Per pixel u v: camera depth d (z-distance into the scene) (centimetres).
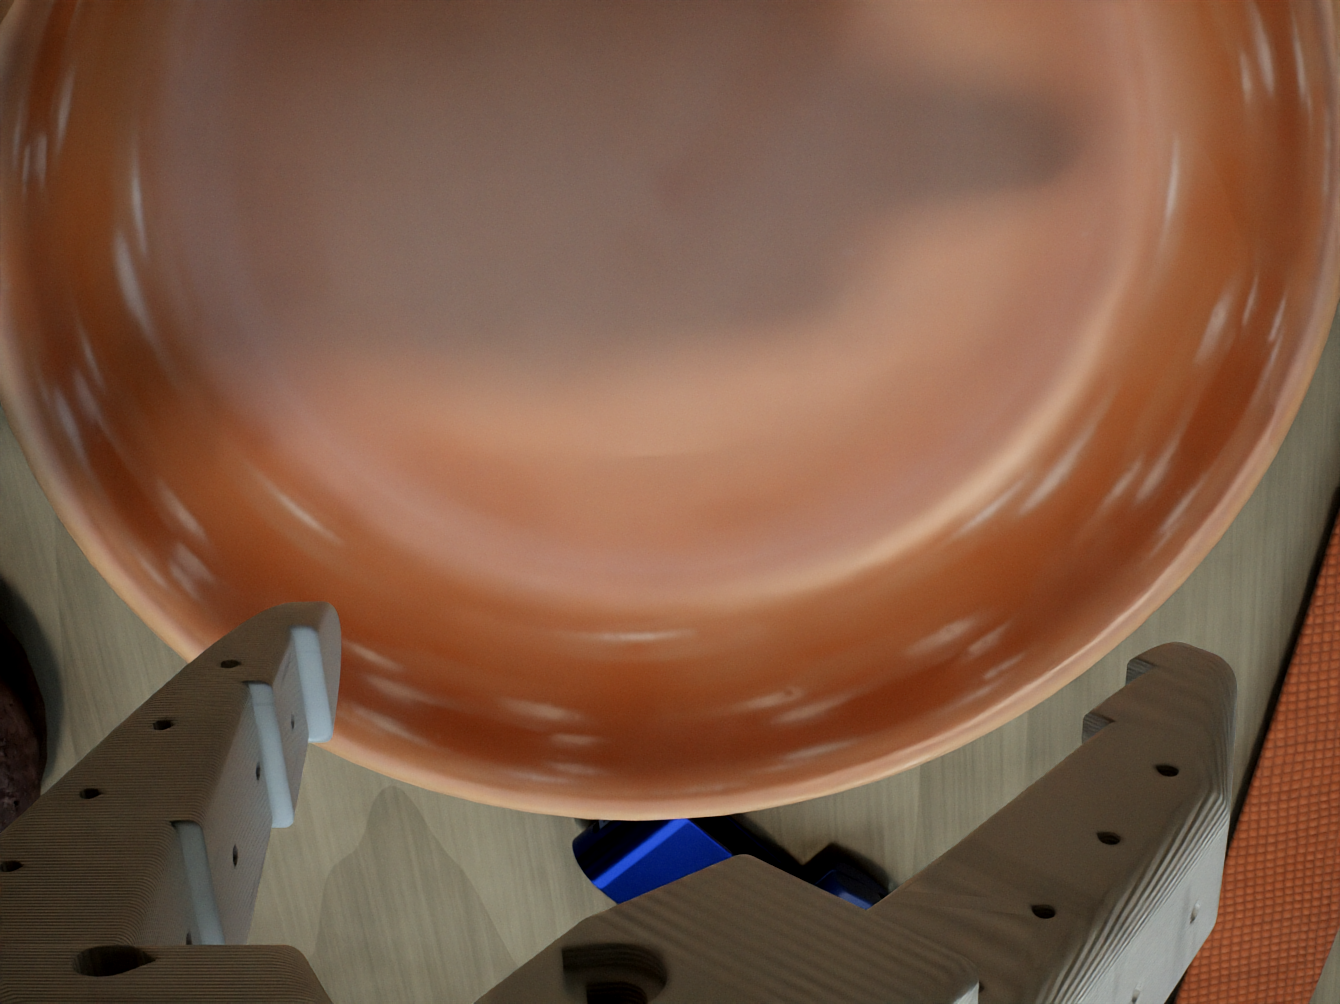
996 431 28.7
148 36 24.7
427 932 33.0
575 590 29.2
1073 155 26.8
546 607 29.2
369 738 27.7
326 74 25.3
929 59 25.9
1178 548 27.6
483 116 25.6
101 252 25.6
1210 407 27.4
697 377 27.7
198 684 17.3
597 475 28.3
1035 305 27.8
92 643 29.9
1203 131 26.5
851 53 25.7
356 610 28.4
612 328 27.2
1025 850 14.9
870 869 33.3
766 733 29.1
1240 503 27.3
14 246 24.0
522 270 26.7
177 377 26.8
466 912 32.9
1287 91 25.1
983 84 26.1
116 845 15.3
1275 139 25.7
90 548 25.9
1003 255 27.3
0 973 12.0
